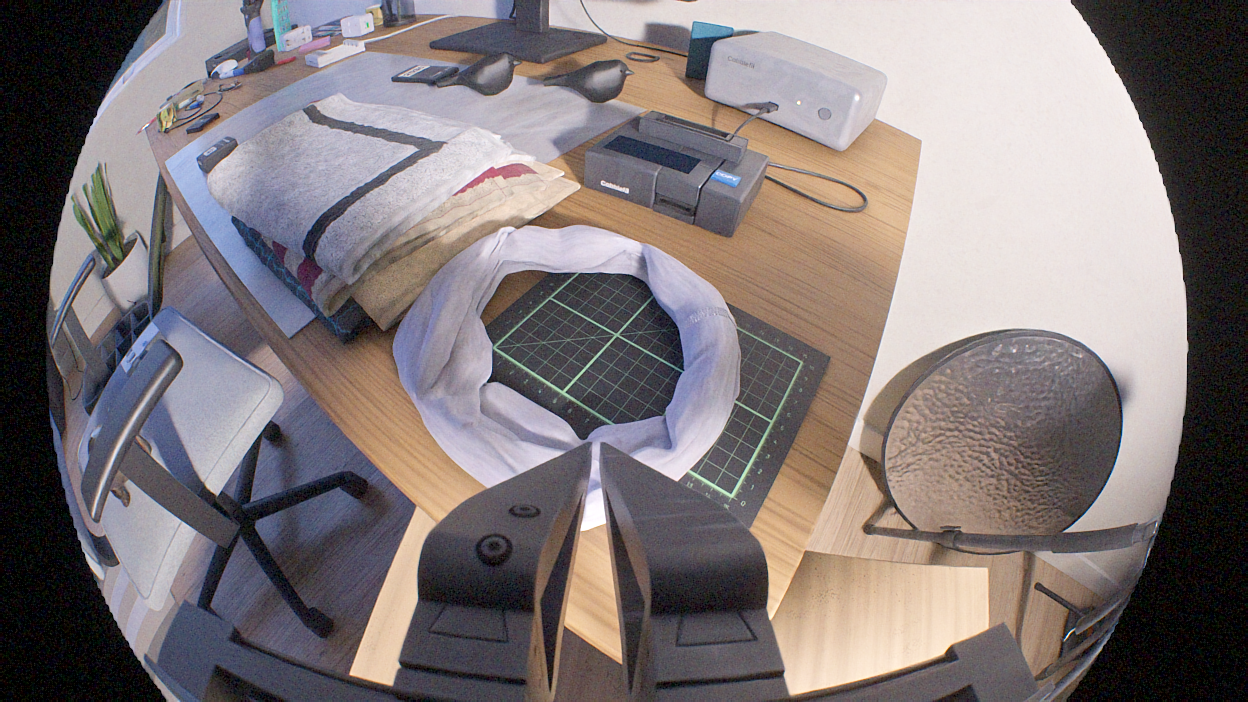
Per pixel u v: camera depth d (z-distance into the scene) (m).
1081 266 0.490
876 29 0.508
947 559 0.870
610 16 0.734
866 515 0.951
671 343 0.267
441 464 0.211
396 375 0.242
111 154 0.862
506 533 0.072
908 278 0.737
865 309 0.302
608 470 0.118
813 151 0.464
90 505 0.190
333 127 0.325
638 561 0.075
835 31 0.548
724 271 0.315
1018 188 0.511
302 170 0.278
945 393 0.757
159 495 0.320
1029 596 0.772
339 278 0.240
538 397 0.237
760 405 0.243
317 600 0.743
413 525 0.298
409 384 0.215
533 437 0.205
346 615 0.737
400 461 0.210
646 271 0.292
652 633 0.061
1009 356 0.652
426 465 0.210
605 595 0.179
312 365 0.241
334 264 0.232
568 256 0.285
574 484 0.103
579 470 0.111
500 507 0.083
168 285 1.282
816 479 0.218
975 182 0.558
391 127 0.319
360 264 0.240
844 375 0.263
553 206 0.352
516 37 0.660
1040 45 0.341
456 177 0.285
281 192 0.260
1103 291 0.474
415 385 0.205
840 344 0.279
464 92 0.512
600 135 0.440
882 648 0.253
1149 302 0.388
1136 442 0.503
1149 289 0.378
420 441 0.218
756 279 0.312
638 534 0.075
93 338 1.066
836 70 0.439
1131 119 0.245
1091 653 0.182
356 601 0.759
